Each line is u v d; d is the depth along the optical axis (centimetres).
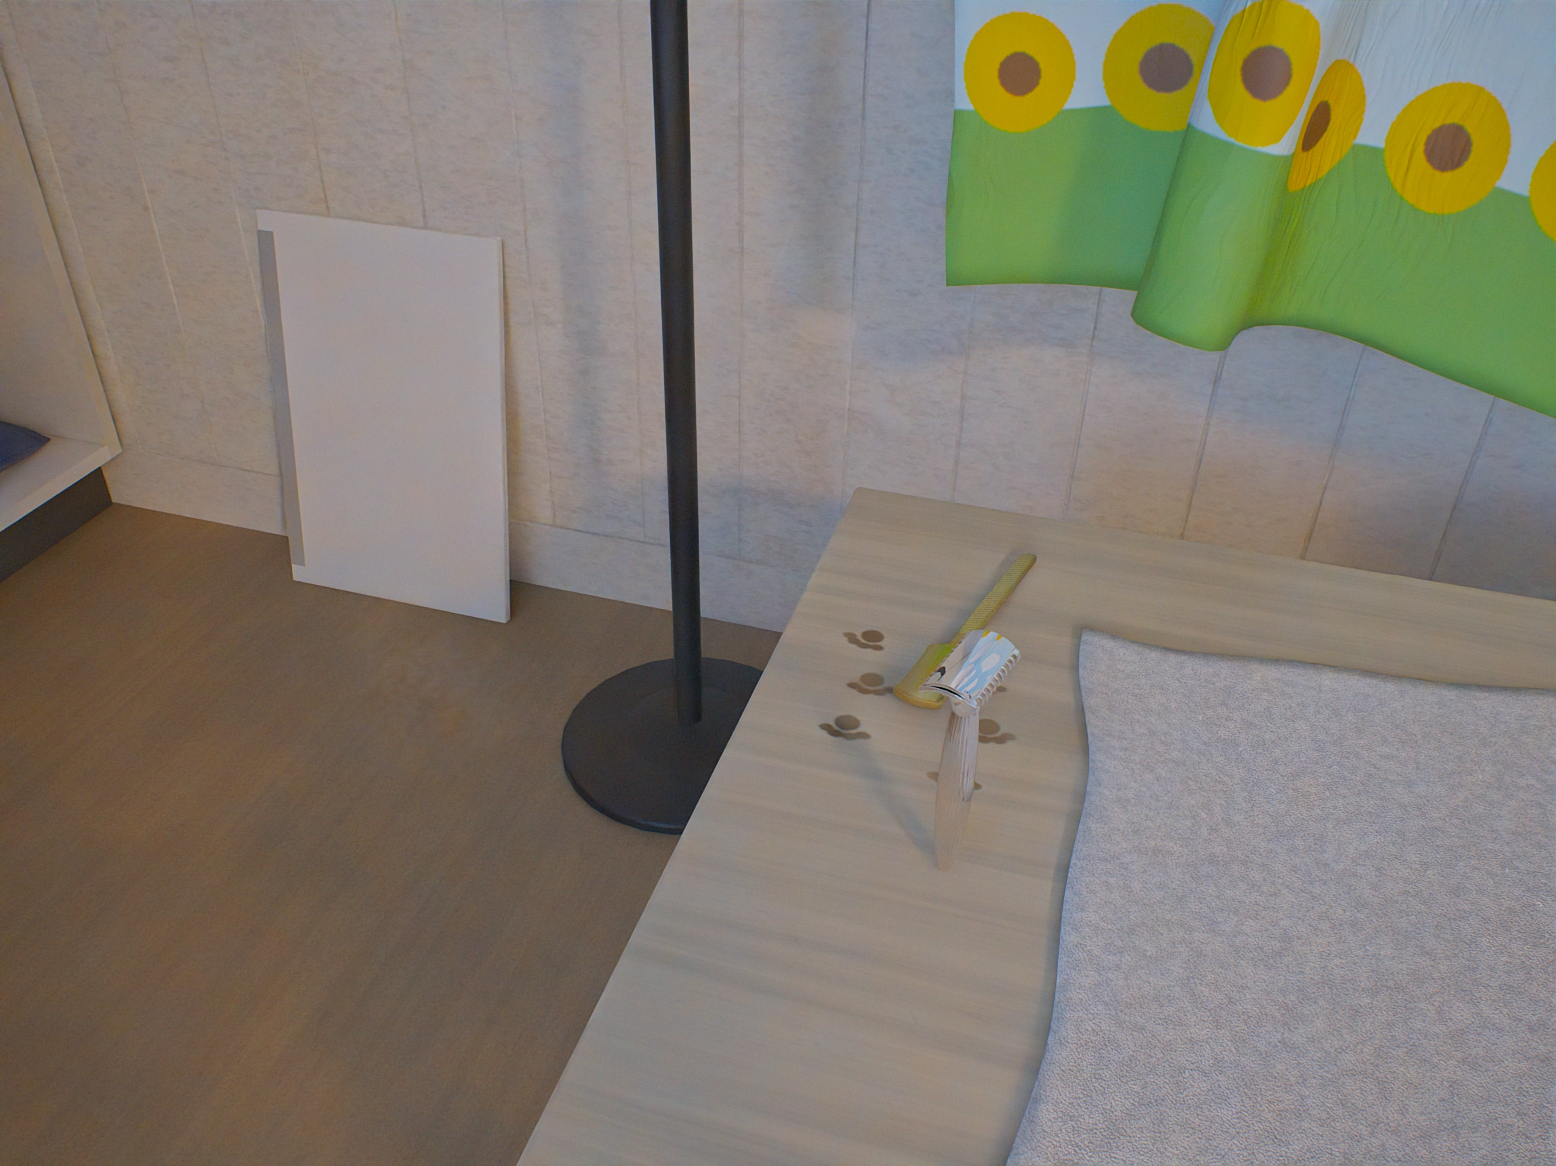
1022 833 58.5
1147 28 76.1
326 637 132.4
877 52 99.9
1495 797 60.5
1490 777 61.6
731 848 57.5
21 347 141.1
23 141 127.5
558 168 113.3
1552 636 71.8
